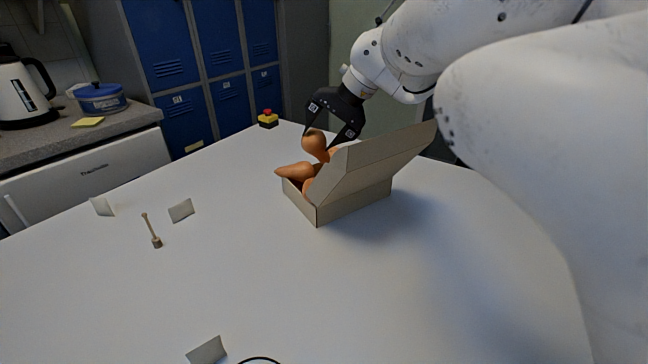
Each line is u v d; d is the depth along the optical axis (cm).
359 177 65.5
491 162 14.1
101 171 104.9
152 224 79.3
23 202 89.2
